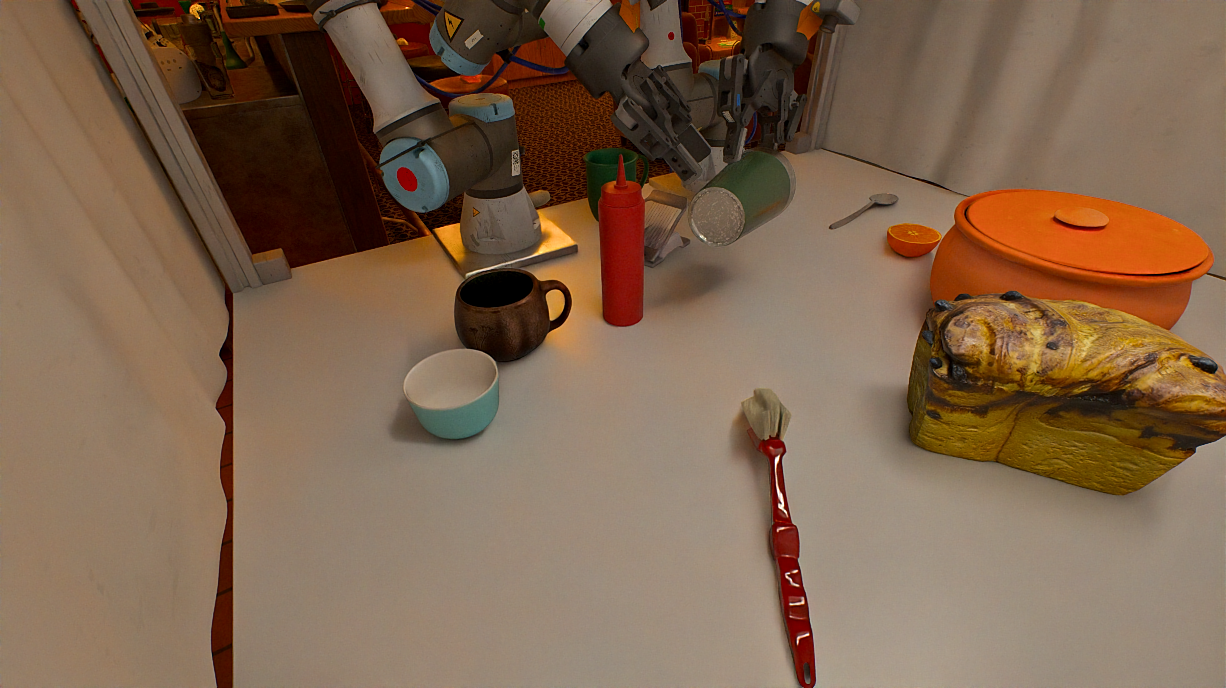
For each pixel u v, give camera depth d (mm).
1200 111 694
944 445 484
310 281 789
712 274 772
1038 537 424
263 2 1921
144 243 512
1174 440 403
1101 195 815
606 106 5015
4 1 405
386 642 373
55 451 286
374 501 469
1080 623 371
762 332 655
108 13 571
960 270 584
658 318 686
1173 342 401
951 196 976
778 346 632
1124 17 729
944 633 368
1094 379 392
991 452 475
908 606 383
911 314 677
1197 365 387
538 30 602
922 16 953
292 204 1858
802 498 460
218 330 662
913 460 489
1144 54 728
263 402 578
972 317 430
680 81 828
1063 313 418
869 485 468
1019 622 372
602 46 487
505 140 737
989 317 425
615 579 406
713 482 476
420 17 1744
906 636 367
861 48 1069
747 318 680
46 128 414
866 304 698
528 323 583
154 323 466
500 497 469
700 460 496
